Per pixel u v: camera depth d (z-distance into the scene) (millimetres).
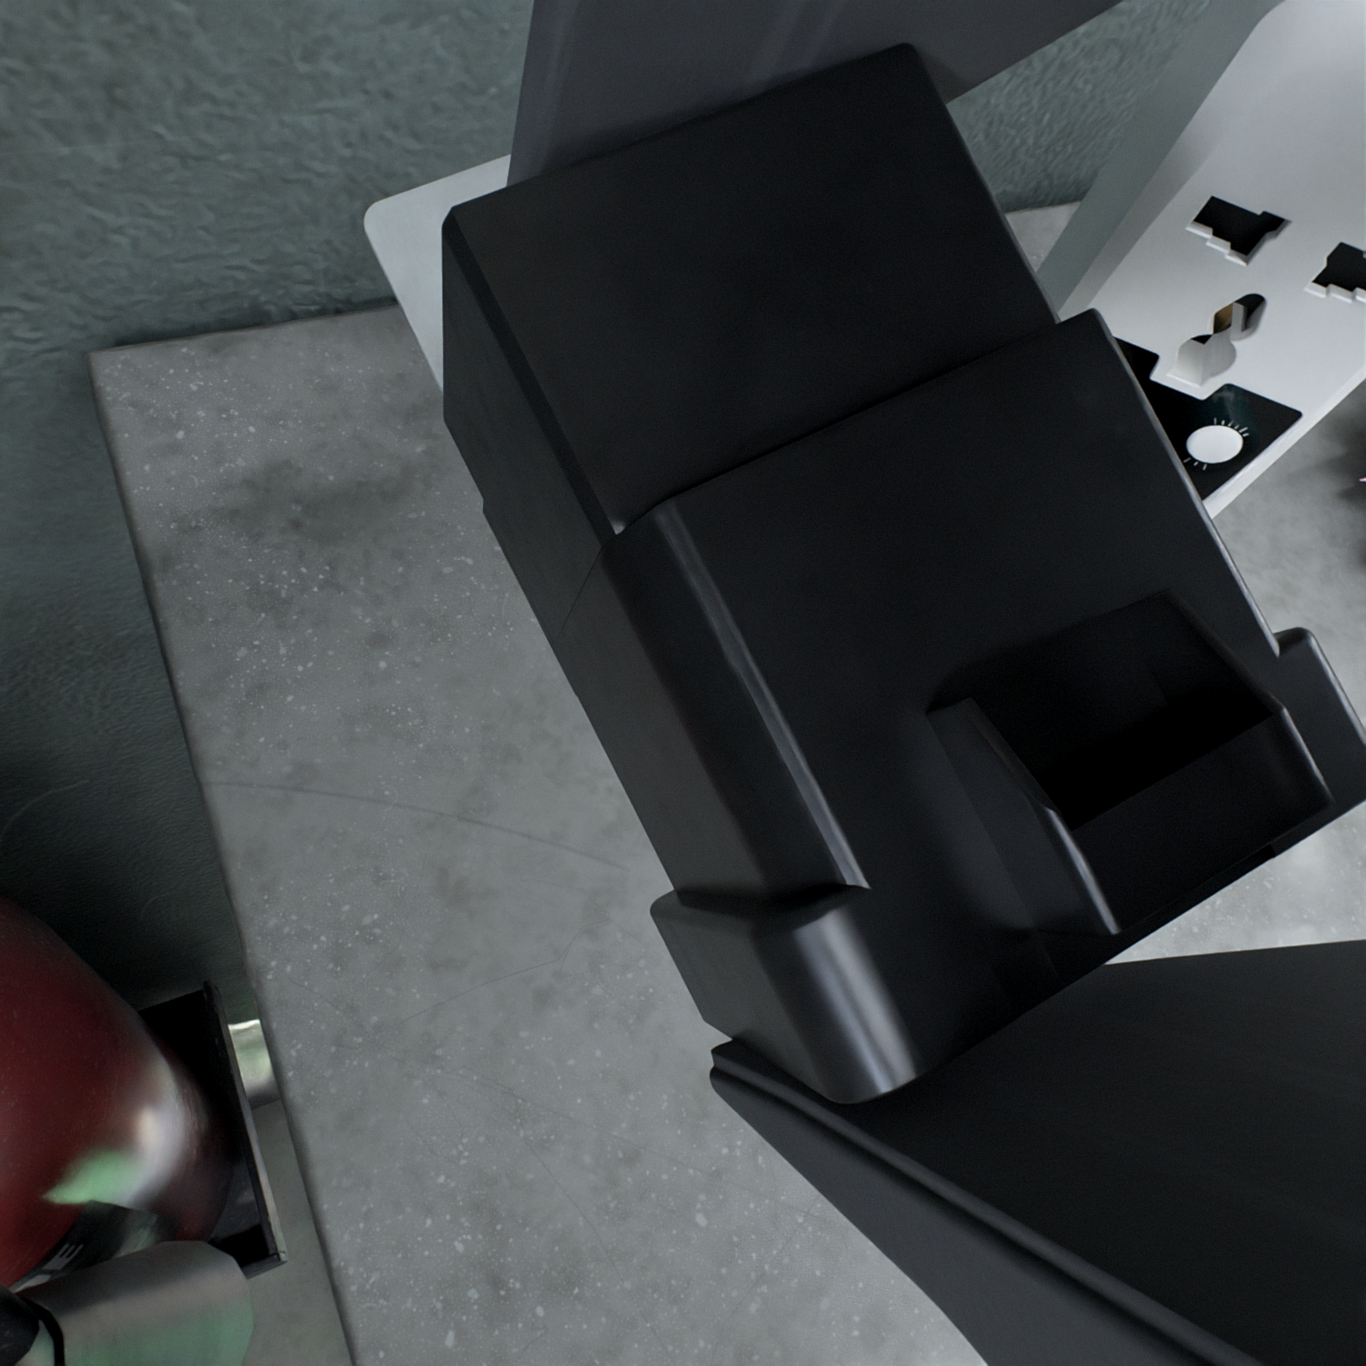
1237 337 174
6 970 267
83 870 392
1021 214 263
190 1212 439
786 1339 149
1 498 224
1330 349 170
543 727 181
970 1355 153
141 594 269
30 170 169
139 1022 369
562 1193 151
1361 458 249
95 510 238
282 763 170
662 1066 161
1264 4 139
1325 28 136
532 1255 147
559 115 63
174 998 551
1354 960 60
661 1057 162
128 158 173
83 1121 281
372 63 175
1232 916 191
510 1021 160
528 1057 158
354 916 162
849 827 53
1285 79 141
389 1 168
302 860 164
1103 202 179
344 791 170
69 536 242
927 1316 154
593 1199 152
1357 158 146
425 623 185
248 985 598
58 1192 276
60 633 270
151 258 190
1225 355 180
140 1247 387
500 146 198
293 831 165
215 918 487
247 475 190
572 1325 145
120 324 199
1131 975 66
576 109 63
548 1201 151
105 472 229
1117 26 231
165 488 186
